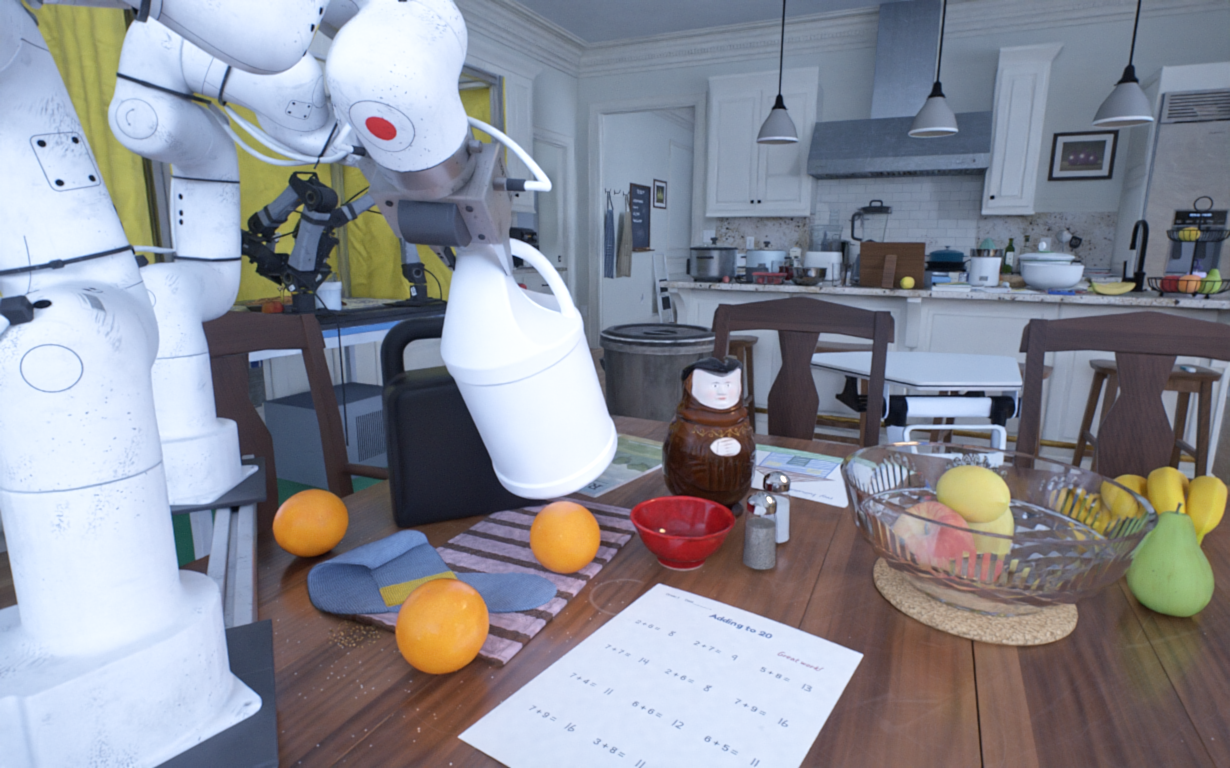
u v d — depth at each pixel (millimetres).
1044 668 578
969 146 4973
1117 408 1325
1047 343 1371
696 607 666
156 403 798
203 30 384
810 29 5718
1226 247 4338
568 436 718
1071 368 3165
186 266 832
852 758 475
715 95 5899
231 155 877
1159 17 4809
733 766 465
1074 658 593
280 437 2502
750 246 6312
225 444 840
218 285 870
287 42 400
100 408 377
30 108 432
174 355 796
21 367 354
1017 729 505
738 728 501
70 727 367
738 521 879
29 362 355
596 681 553
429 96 436
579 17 5650
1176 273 4480
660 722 505
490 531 832
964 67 5364
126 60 729
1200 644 616
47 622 385
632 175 8185
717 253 3576
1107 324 1328
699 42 6126
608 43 6331
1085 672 574
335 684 549
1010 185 5084
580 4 5342
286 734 493
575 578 718
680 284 3621
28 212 443
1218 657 596
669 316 9430
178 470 799
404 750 478
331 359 3538
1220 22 4676
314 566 706
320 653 590
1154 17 4820
